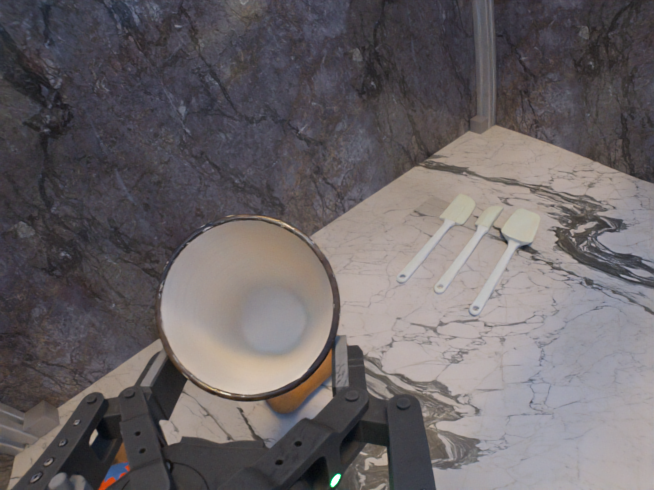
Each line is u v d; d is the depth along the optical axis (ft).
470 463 1.123
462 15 2.283
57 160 1.200
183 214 1.694
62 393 1.589
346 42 1.825
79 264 1.435
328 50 1.783
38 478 0.297
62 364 1.537
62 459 0.317
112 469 1.136
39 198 1.205
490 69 2.562
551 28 2.016
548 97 2.367
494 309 1.619
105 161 1.343
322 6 1.634
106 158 1.341
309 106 1.875
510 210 2.105
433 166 2.626
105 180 1.377
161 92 1.373
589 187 2.102
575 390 1.203
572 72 2.081
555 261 1.732
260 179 1.889
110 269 1.551
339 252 2.137
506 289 1.686
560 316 1.485
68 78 1.096
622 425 1.049
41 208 1.225
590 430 1.069
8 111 1.007
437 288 1.766
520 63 2.398
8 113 1.009
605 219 1.854
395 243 2.100
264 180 1.908
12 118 1.024
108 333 1.666
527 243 1.812
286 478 0.293
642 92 1.774
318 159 2.073
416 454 0.320
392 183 2.559
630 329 1.312
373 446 1.270
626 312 1.380
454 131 2.809
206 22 1.343
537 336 1.448
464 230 2.061
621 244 1.683
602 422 1.076
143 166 1.466
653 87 1.720
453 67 2.467
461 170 2.522
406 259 1.988
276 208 2.039
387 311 1.755
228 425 1.441
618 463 0.972
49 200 1.238
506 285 1.704
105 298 1.587
